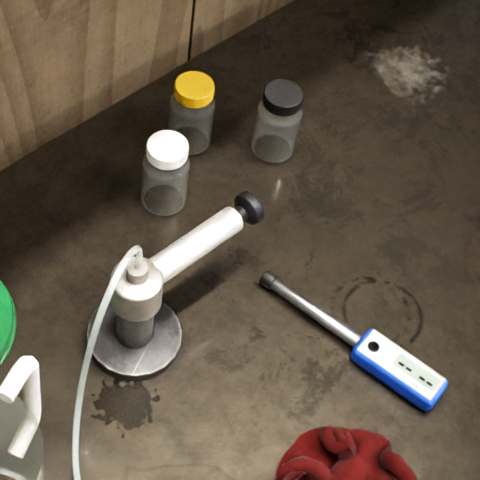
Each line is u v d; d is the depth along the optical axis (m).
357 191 1.011
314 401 0.872
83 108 1.122
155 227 0.983
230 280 0.947
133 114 1.071
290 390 0.879
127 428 0.857
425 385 0.856
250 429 0.857
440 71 1.114
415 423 0.860
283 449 0.846
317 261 0.960
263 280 0.930
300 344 0.906
